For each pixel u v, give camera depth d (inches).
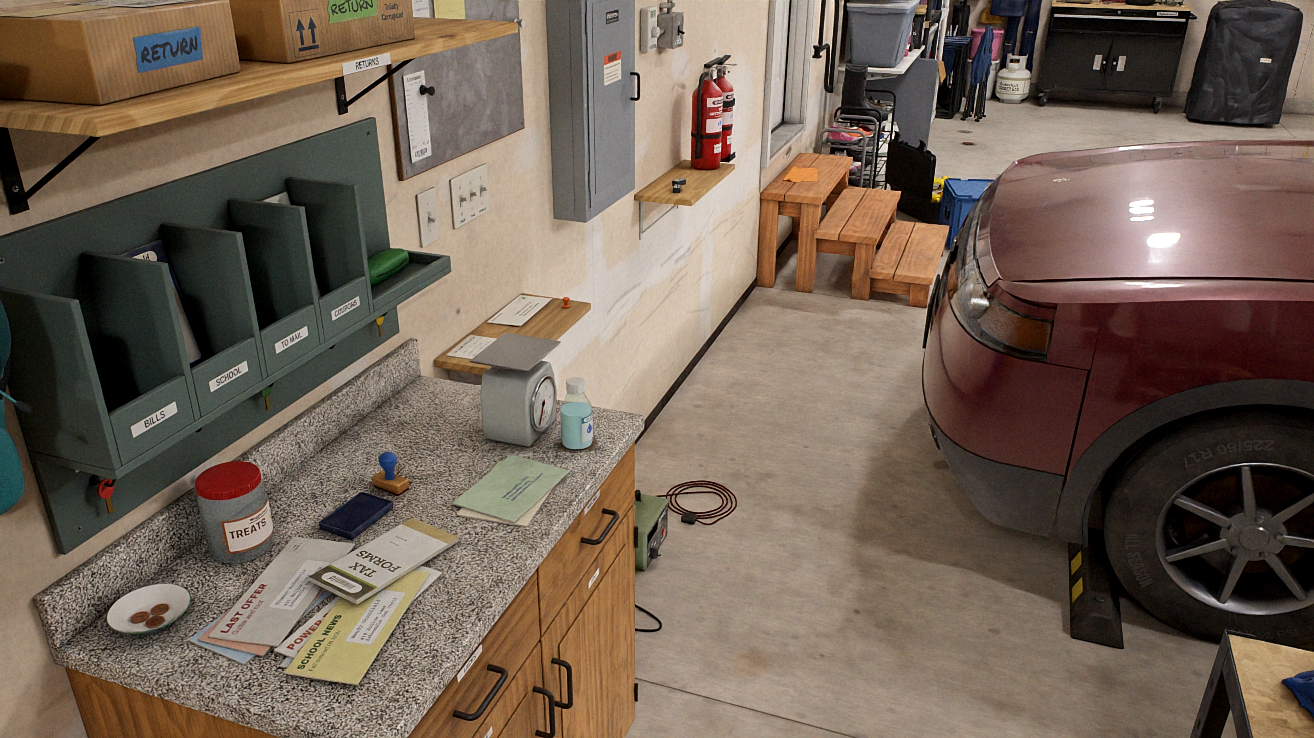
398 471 69.99
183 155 57.25
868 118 234.64
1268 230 103.52
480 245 91.97
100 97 40.07
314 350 61.90
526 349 72.94
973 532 124.58
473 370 85.92
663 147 136.31
